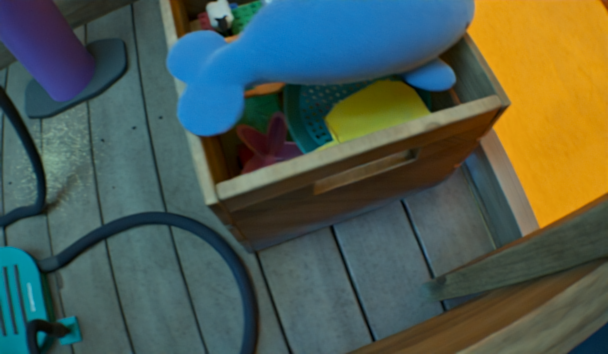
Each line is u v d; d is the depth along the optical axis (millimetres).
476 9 498
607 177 366
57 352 508
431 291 509
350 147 343
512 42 459
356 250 566
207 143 390
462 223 576
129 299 541
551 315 158
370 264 559
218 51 353
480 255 560
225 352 519
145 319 532
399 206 586
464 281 392
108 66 655
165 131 627
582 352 183
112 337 521
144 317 533
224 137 598
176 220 561
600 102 337
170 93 650
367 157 359
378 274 554
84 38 703
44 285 530
